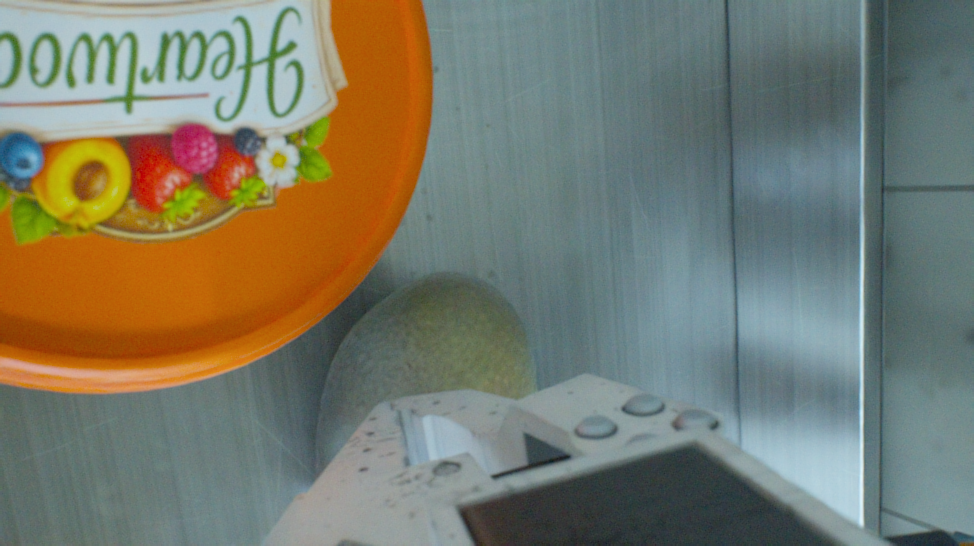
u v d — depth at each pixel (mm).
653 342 337
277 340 128
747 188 345
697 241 346
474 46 270
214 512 237
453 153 270
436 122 265
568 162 299
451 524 62
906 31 285
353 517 96
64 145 109
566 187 300
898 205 301
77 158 110
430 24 259
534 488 66
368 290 258
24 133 106
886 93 297
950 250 286
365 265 134
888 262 308
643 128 319
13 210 107
